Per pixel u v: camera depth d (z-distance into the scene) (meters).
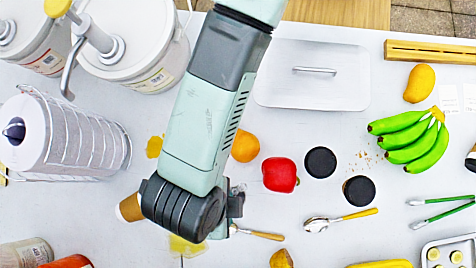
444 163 0.737
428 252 0.613
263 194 0.570
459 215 0.684
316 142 0.661
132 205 0.414
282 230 0.548
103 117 0.471
